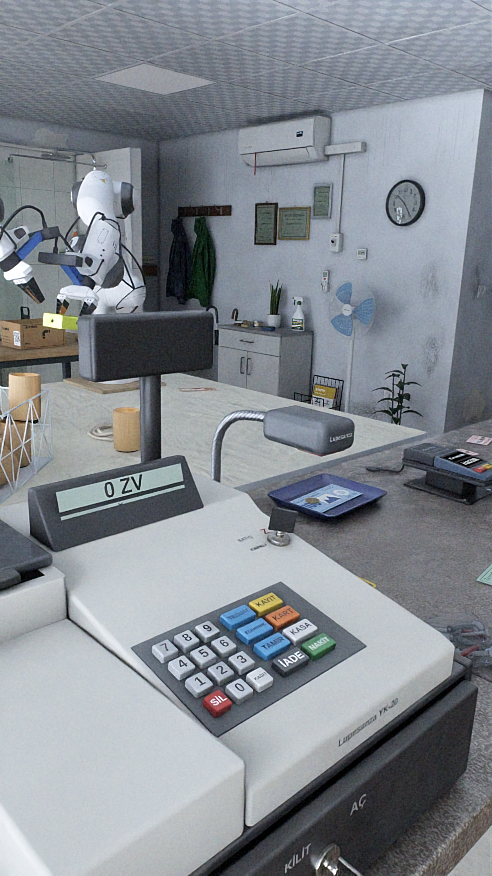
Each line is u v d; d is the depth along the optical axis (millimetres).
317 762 426
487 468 1220
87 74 4059
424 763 501
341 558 981
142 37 3321
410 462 1306
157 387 681
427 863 492
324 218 5100
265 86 4209
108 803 341
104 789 350
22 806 338
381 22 3000
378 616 547
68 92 4552
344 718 443
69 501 560
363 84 4088
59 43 3462
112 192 2128
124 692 427
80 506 566
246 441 1820
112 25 3158
